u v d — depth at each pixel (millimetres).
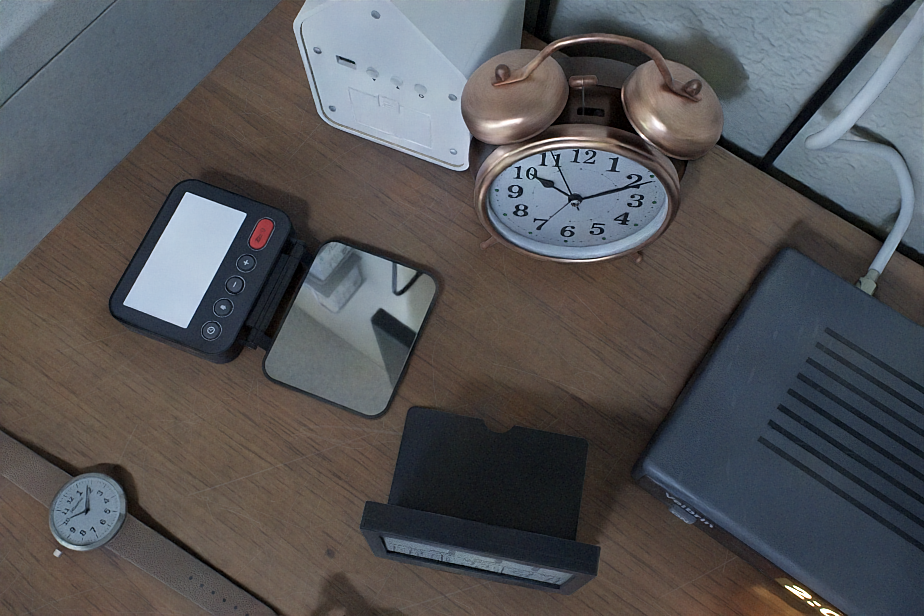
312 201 490
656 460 395
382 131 493
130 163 499
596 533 424
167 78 619
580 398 449
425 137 478
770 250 479
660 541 422
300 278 473
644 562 419
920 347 415
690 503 392
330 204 490
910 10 370
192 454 438
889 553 380
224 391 450
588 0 507
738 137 521
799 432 400
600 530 424
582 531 424
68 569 418
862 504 388
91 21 527
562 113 383
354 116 490
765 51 450
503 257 478
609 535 423
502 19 426
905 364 412
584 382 452
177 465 436
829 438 399
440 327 463
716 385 408
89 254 478
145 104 615
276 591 414
